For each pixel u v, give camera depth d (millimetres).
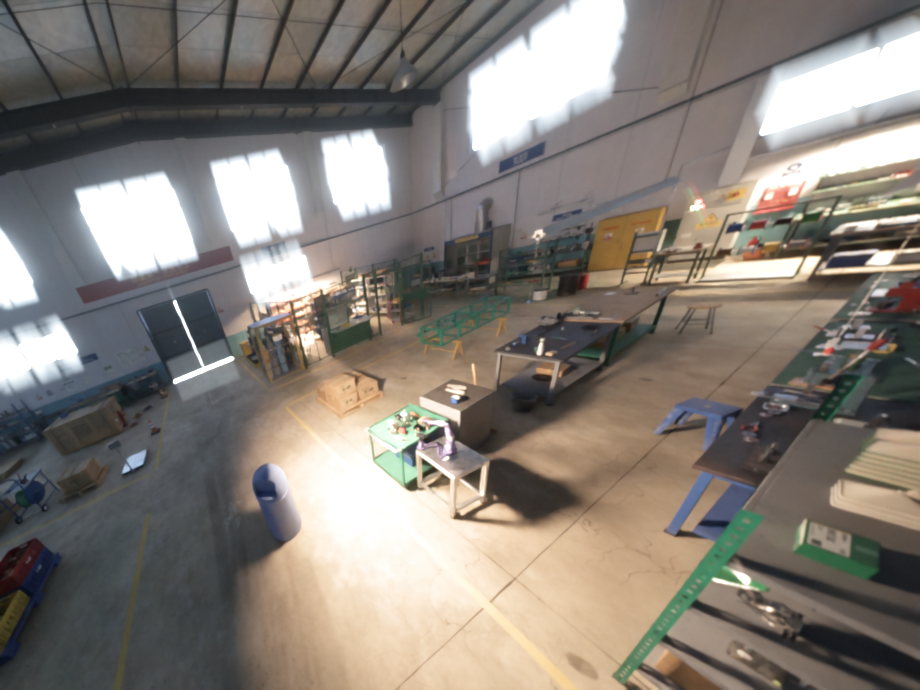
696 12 5301
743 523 885
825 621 971
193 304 10444
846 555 846
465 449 2581
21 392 8805
